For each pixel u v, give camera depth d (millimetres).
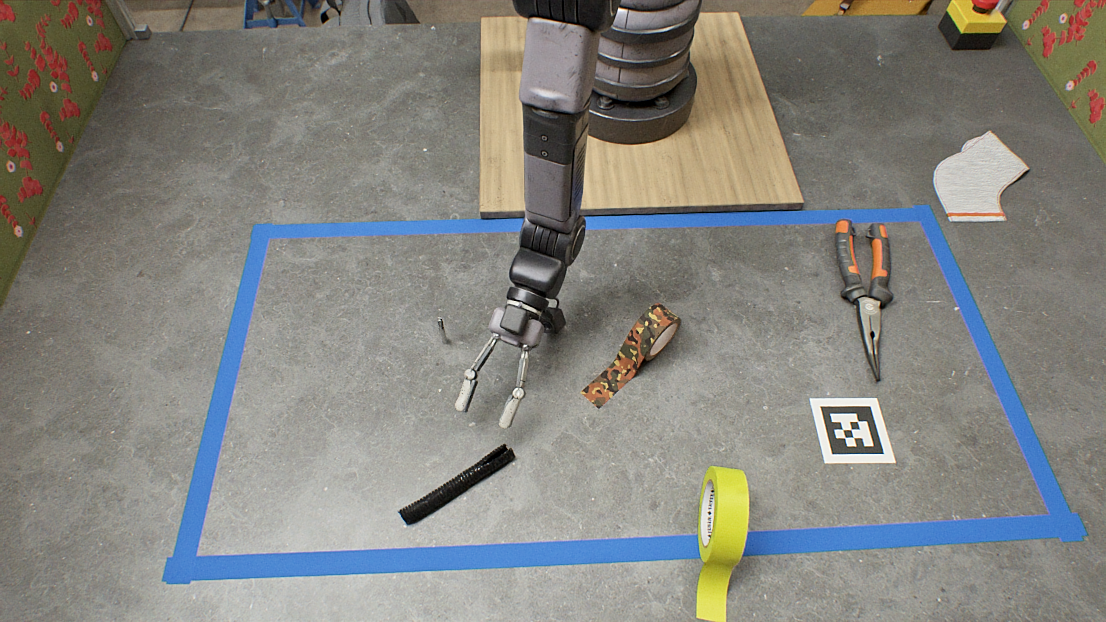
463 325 842
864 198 959
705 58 1103
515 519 711
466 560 688
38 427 765
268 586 673
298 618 657
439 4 2491
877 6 1779
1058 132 1037
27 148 912
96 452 750
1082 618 656
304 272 886
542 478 735
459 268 890
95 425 767
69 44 1005
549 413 777
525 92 569
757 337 833
